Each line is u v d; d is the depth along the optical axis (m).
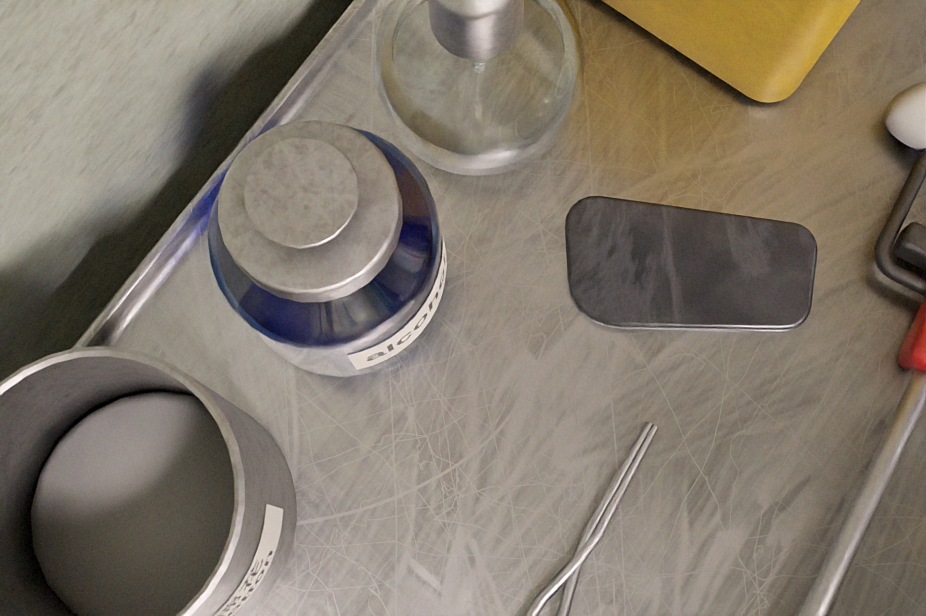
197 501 0.404
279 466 0.419
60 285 0.467
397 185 0.375
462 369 0.453
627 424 0.447
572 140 0.471
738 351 0.452
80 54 0.382
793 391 0.448
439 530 0.440
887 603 0.431
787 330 0.449
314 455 0.447
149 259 0.452
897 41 0.477
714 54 0.454
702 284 0.451
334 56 0.479
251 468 0.365
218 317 0.459
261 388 0.453
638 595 0.434
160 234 0.518
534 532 0.439
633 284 0.452
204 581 0.401
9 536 0.393
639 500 0.441
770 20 0.405
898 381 0.448
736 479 0.442
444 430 0.448
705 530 0.438
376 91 0.478
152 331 0.458
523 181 0.468
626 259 0.454
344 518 0.442
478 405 0.450
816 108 0.472
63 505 0.407
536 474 0.444
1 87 0.357
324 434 0.449
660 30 0.467
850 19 0.480
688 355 0.452
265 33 0.486
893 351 0.451
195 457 0.408
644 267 0.453
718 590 0.433
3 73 0.354
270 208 0.360
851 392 0.448
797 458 0.443
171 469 0.407
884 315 0.454
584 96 0.475
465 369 0.453
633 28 0.481
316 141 0.363
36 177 0.405
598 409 0.448
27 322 0.462
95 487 0.406
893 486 0.440
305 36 0.521
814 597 0.417
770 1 0.395
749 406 0.447
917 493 0.439
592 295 0.451
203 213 0.464
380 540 0.440
